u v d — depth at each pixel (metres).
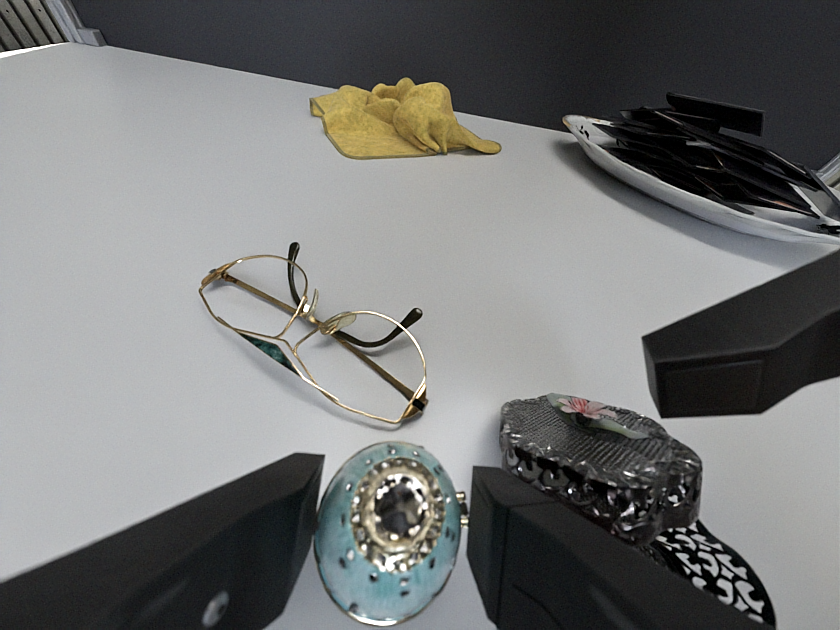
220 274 0.163
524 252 0.247
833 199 0.300
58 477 0.101
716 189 0.346
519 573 0.060
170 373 0.131
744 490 0.139
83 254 0.167
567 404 0.112
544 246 0.259
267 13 0.415
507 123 0.522
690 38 0.451
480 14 0.423
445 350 0.165
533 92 0.499
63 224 0.180
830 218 0.351
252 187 0.244
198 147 0.274
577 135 0.397
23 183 0.199
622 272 0.251
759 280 0.284
